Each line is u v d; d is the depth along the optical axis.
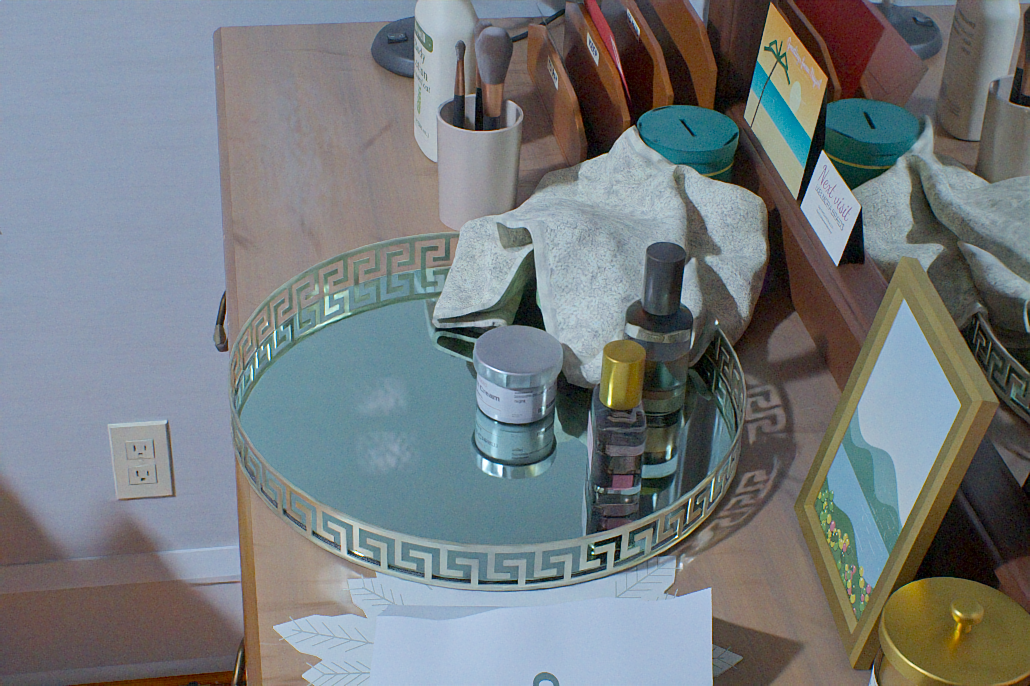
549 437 1.176
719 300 1.292
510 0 1.828
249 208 1.441
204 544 2.175
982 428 0.914
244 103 1.606
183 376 2.026
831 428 1.086
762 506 1.136
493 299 1.265
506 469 1.144
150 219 1.901
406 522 1.094
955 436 0.921
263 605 1.036
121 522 2.132
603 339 1.209
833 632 1.037
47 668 2.229
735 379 1.218
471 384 1.226
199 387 2.039
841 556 1.055
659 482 1.139
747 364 1.275
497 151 1.379
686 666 0.965
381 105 1.614
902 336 1.018
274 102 1.611
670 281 1.152
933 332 0.966
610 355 1.077
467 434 1.175
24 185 1.851
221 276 1.958
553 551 1.076
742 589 1.066
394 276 1.345
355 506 1.105
